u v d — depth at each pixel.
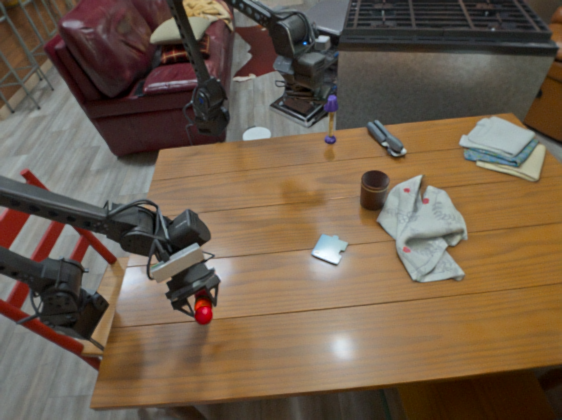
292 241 0.890
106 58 1.915
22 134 2.836
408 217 0.871
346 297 0.769
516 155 1.004
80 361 1.467
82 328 0.730
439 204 0.879
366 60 1.279
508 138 1.047
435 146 1.098
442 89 1.295
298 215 0.949
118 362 0.713
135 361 0.711
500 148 1.016
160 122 2.227
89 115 2.151
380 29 1.250
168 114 2.194
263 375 0.671
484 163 1.013
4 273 0.592
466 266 0.794
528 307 0.712
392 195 0.952
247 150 1.170
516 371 0.642
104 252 1.215
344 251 0.854
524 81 1.202
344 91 1.394
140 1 2.507
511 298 0.730
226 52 2.789
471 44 1.154
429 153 1.077
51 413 1.329
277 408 1.281
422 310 0.732
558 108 2.023
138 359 0.714
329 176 1.045
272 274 0.828
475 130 1.132
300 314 0.752
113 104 2.105
